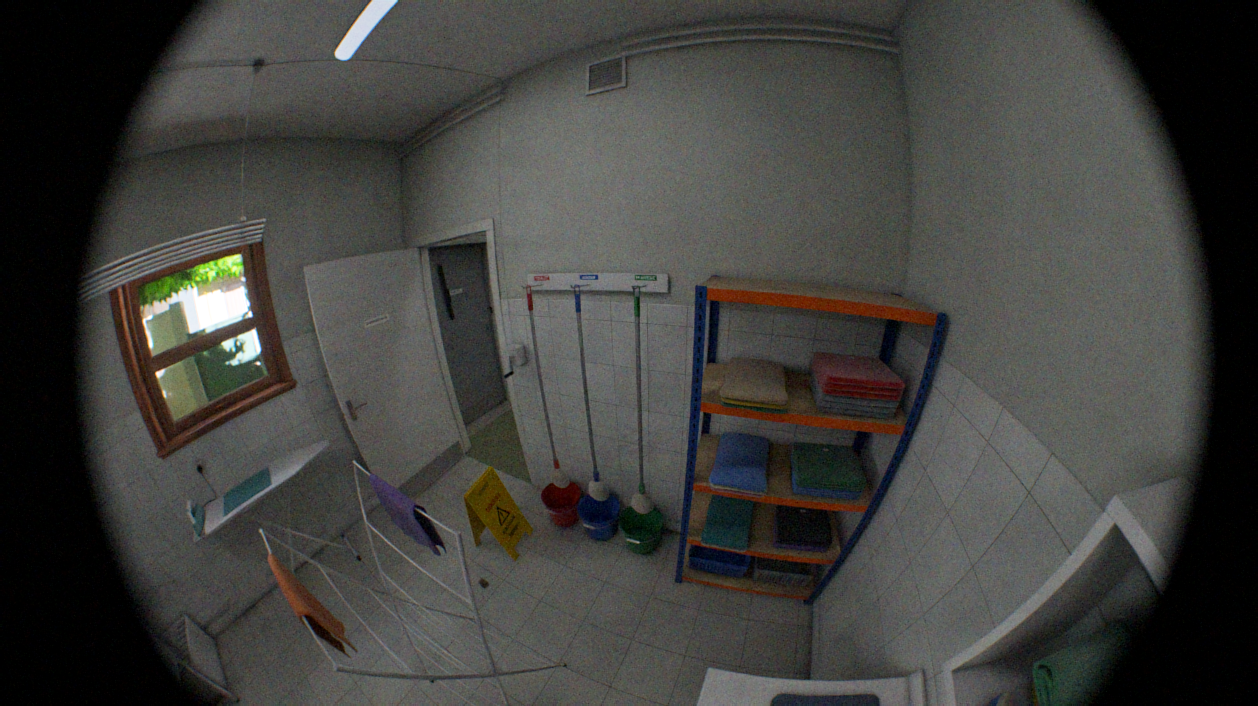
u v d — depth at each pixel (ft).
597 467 6.470
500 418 11.048
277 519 3.136
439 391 7.709
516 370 6.340
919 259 2.826
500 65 3.600
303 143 3.042
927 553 1.794
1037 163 0.709
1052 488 0.662
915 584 1.765
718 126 3.476
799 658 3.194
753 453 4.248
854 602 2.782
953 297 2.138
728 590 4.807
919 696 0.808
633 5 2.505
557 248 5.012
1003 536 0.959
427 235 6.091
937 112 1.751
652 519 6.273
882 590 2.285
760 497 3.637
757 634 3.819
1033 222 0.918
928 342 2.642
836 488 3.370
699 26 2.885
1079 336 0.610
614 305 4.976
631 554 5.784
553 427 6.522
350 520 5.135
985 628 0.699
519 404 6.692
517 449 9.278
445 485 7.346
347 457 5.340
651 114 3.699
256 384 3.258
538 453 7.083
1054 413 0.789
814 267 3.722
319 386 4.678
